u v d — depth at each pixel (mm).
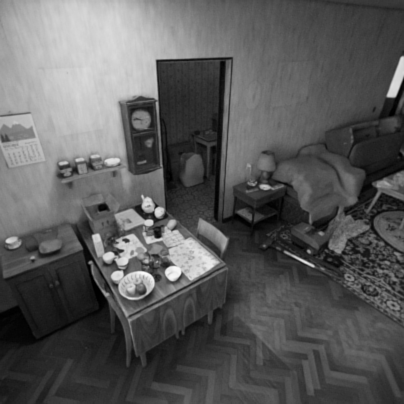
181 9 2240
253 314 2547
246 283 2874
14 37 1723
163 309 1804
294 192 3552
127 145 2439
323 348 2266
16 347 2259
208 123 5071
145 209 2615
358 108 4652
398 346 2289
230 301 2674
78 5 1839
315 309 2598
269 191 3395
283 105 3493
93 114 2196
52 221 2381
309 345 2287
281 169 3644
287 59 3183
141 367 2125
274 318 2510
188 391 1981
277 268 3065
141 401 1925
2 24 1669
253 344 2293
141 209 2704
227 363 2156
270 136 3609
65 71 1956
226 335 2363
